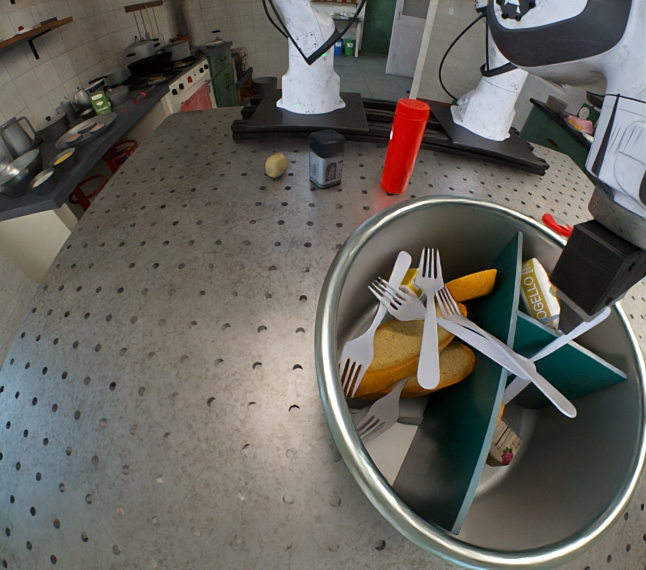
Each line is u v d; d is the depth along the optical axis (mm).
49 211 616
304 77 521
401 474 249
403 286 264
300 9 382
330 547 230
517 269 218
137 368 310
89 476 234
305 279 389
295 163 544
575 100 1381
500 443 236
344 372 259
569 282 127
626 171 78
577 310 139
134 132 1245
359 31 4113
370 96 3086
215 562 206
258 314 358
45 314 341
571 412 117
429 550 104
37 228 666
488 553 101
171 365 316
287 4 376
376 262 270
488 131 582
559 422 234
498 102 515
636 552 167
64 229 692
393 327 268
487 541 124
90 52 953
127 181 523
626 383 163
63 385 287
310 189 501
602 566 172
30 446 237
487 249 288
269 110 605
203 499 240
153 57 1132
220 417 288
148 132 1263
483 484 251
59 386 286
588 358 176
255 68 2636
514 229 250
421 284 259
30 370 291
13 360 300
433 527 112
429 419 265
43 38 629
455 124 622
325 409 143
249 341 338
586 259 112
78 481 228
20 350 305
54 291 365
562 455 199
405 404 302
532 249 252
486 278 221
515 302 199
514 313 194
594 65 77
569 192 587
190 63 1388
